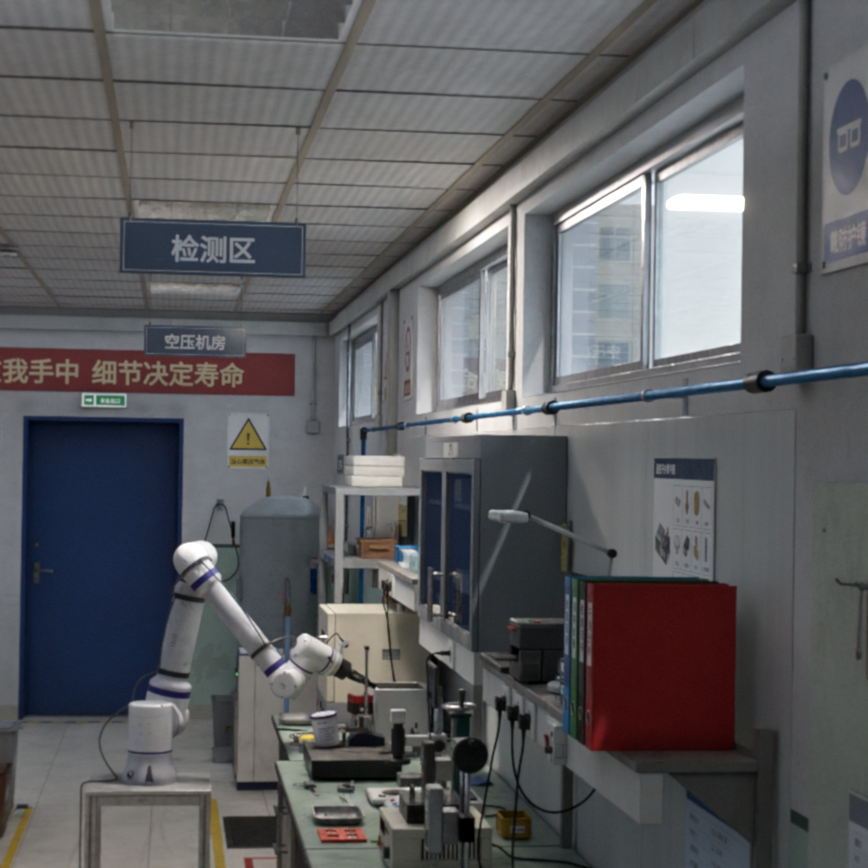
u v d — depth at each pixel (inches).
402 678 292.58
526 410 218.91
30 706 523.34
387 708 279.56
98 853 274.85
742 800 138.15
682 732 142.27
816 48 132.79
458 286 325.91
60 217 319.17
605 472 195.12
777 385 129.07
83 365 518.08
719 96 163.27
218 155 249.64
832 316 128.64
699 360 174.00
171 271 225.16
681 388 152.35
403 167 257.66
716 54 155.64
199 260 225.63
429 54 185.60
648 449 177.62
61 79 200.40
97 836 274.85
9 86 205.06
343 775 245.87
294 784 242.15
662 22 170.57
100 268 405.65
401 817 196.20
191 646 276.26
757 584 143.92
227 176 268.89
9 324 513.72
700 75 162.24
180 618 275.17
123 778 268.13
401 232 333.22
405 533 357.21
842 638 121.64
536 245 243.47
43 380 516.57
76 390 517.78
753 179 146.81
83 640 525.46
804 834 132.50
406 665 292.68
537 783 228.24
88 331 518.57
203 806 263.61
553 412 205.94
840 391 126.85
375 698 279.50
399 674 292.52
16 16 172.32
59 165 260.47
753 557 145.02
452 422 277.55
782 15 140.41
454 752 179.79
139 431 527.99
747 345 147.63
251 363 524.42
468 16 169.12
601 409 197.67
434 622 242.04
